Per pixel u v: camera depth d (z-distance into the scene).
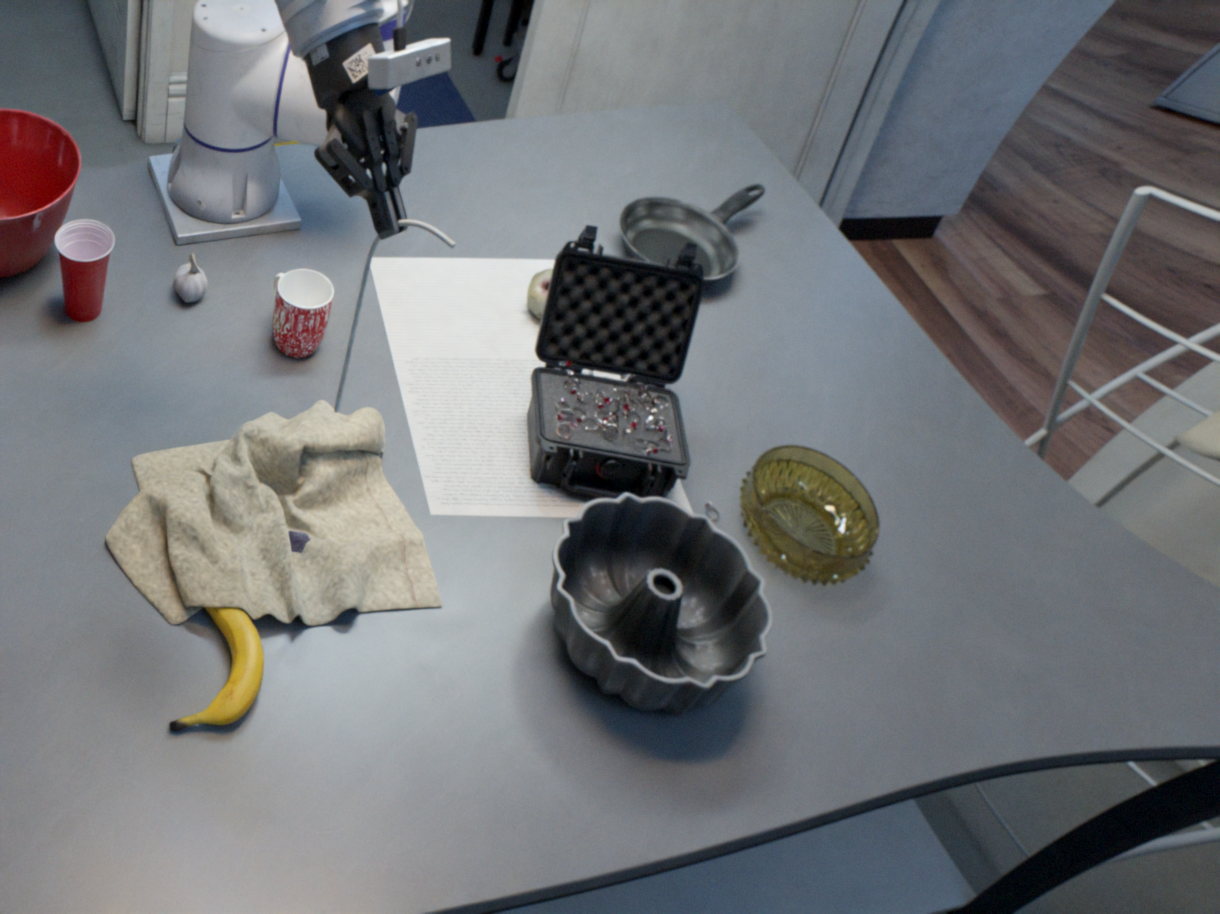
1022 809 2.122
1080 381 2.895
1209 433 1.604
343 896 1.220
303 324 1.702
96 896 1.223
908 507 1.550
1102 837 1.566
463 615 1.448
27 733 1.347
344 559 1.461
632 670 1.296
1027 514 1.539
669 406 1.576
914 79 2.925
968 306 3.099
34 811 1.285
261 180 1.923
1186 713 1.340
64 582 1.487
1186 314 3.052
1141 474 2.202
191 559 1.465
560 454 1.546
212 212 1.933
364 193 1.115
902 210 3.217
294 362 1.750
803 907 1.779
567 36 2.641
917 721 1.332
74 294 1.779
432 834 1.263
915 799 2.141
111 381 1.729
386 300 1.838
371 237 1.943
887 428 1.649
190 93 1.872
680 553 1.446
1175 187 3.430
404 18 1.715
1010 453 1.615
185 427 1.665
